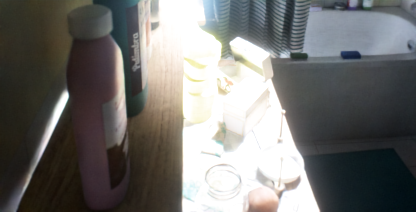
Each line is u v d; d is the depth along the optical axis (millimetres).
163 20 912
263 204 784
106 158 410
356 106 2158
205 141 1019
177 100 631
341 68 2051
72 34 377
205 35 1062
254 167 958
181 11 964
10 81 439
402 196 1909
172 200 455
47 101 555
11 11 443
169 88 661
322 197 1889
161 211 441
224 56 2054
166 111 604
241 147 1020
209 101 1058
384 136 2309
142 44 567
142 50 570
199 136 995
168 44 805
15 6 453
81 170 419
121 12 517
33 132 503
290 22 2110
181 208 445
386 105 2179
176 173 492
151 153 522
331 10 2652
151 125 574
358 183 1975
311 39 2698
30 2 497
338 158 2131
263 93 1096
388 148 2216
